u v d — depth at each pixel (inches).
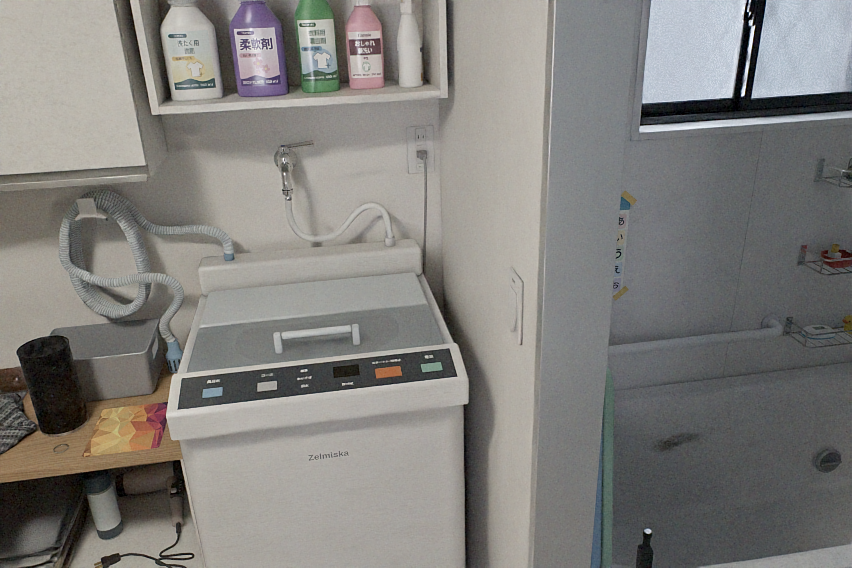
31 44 52.87
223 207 69.63
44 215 67.06
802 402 88.50
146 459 58.46
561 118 37.45
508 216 47.83
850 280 86.18
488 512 64.61
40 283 69.56
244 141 67.46
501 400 55.15
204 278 67.08
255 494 55.33
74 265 65.53
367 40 60.44
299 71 65.33
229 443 53.09
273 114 66.93
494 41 47.03
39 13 52.16
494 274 53.37
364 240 73.50
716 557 83.81
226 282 67.61
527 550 51.69
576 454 46.78
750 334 83.23
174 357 69.67
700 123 76.64
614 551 85.13
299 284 67.76
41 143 55.70
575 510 48.75
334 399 51.76
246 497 55.30
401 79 61.98
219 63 59.30
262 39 57.98
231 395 51.41
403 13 60.66
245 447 53.47
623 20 35.96
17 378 66.78
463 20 55.30
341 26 64.40
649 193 76.90
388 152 70.25
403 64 61.22
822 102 79.73
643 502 89.90
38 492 69.42
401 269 70.17
